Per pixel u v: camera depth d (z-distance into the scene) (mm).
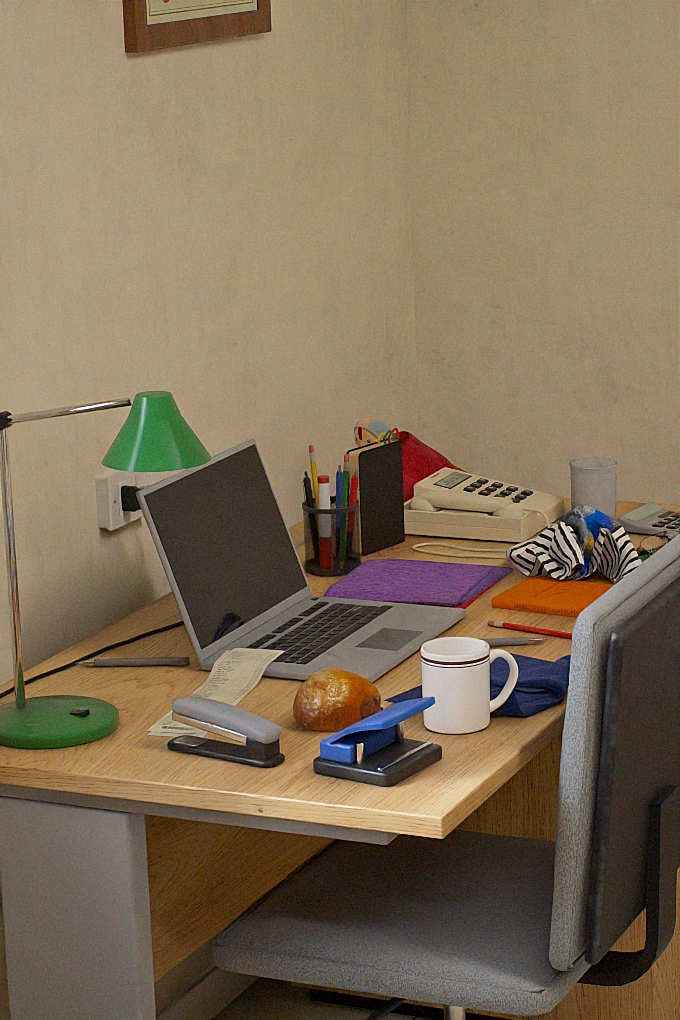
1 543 3388
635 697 2963
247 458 3530
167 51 3709
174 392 3796
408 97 4507
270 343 4075
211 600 3350
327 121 4213
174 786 2889
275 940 3144
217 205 3881
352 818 2805
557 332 4495
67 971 3056
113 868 2996
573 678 2900
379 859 3391
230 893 3545
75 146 3493
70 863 3019
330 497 3776
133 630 3489
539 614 3498
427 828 2770
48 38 3412
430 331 4591
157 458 2900
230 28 3834
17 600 3075
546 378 4522
